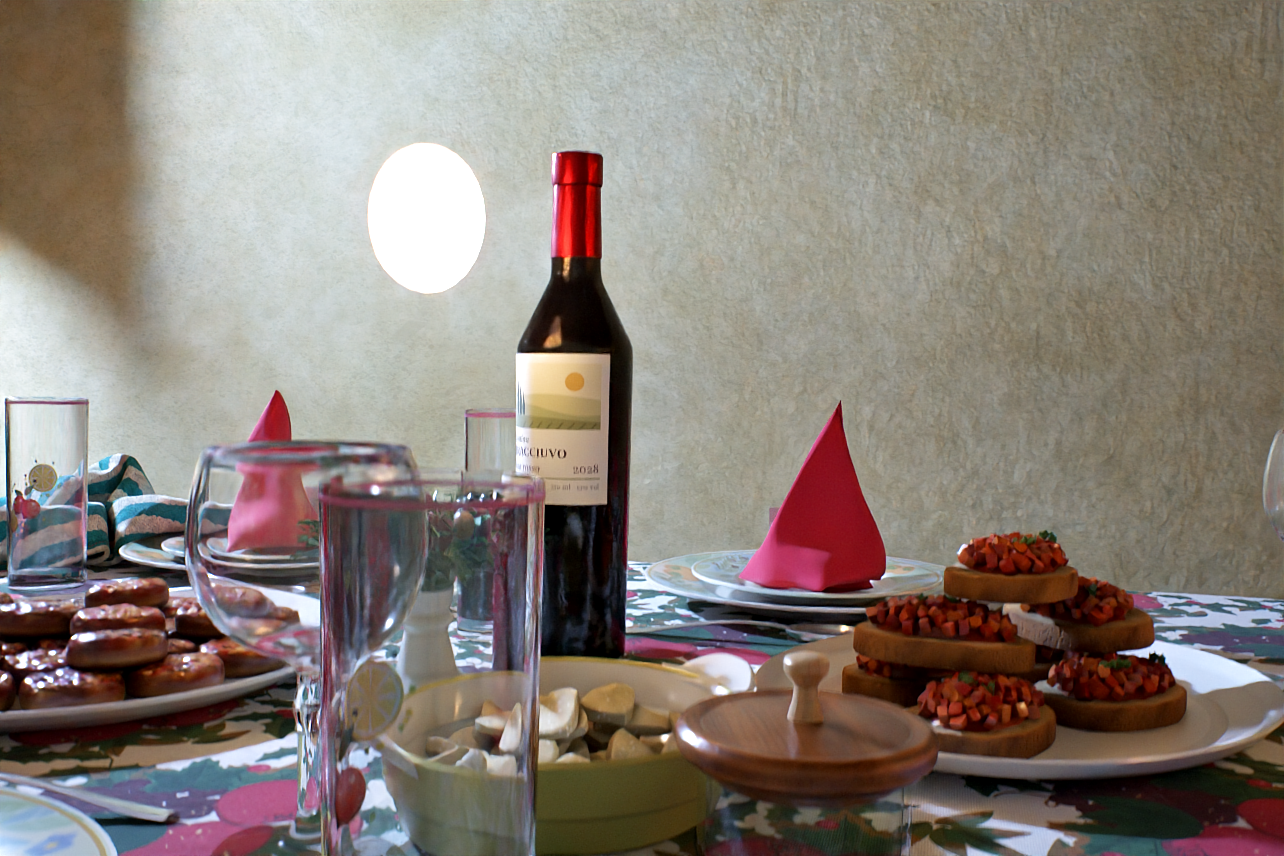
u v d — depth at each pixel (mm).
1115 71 1617
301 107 1926
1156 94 1605
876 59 1695
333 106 1912
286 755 569
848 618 895
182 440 2010
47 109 2047
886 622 623
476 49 1846
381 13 1884
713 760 383
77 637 639
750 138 1745
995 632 613
